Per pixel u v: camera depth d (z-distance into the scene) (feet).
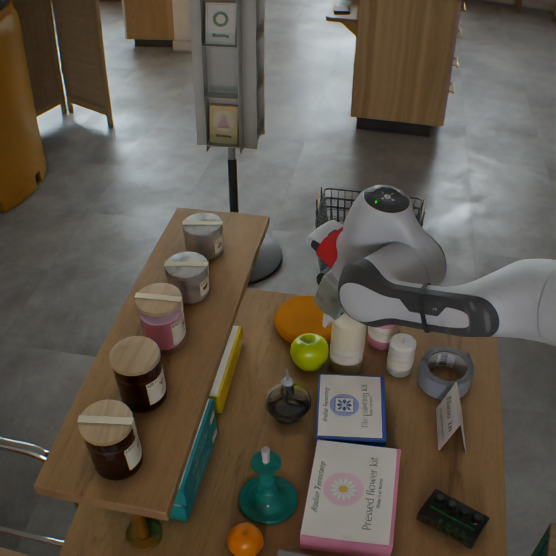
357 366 4.481
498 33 18.362
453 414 4.045
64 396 7.529
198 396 3.304
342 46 16.524
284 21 17.943
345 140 12.534
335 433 3.943
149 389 3.103
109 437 2.704
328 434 3.934
